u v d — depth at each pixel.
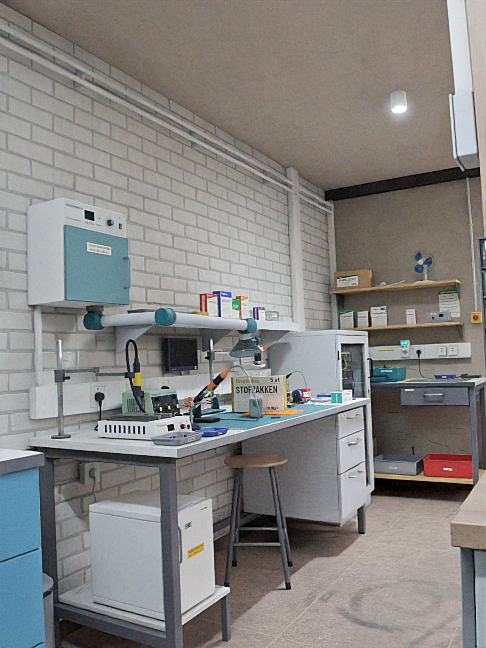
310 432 3.074
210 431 2.077
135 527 1.932
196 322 2.259
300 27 2.374
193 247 3.123
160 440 1.824
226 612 2.111
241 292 3.546
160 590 1.871
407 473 4.089
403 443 4.512
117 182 2.622
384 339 4.617
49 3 2.130
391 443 4.561
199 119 3.250
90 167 2.478
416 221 4.511
